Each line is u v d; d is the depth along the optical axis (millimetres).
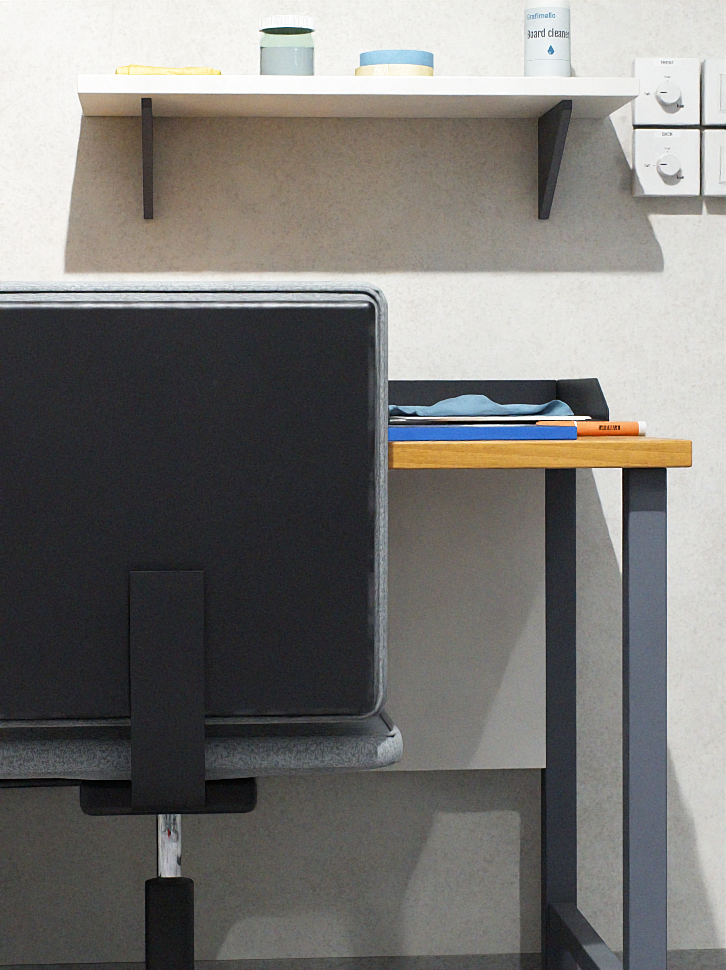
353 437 2379
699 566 3213
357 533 2390
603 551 3202
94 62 3128
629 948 2564
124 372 2354
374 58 3007
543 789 3144
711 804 3225
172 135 3139
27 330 2341
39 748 2438
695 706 3219
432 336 3175
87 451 2360
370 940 3196
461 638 3108
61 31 3123
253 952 3184
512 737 3117
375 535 2421
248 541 2383
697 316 3201
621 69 3182
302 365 2366
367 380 2373
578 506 3197
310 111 3086
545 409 2917
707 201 3197
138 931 3171
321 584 2394
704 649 3217
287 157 3152
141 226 3140
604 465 2513
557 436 2555
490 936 3208
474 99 2970
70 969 3160
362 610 2400
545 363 3187
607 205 3187
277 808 3180
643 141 3157
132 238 3140
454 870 3201
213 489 2374
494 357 3182
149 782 2386
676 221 3194
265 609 2392
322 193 3157
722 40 3191
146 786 2388
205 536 2379
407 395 3126
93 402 2355
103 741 2445
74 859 3162
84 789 2524
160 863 2651
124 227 3138
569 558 3120
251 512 2380
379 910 3195
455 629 3107
